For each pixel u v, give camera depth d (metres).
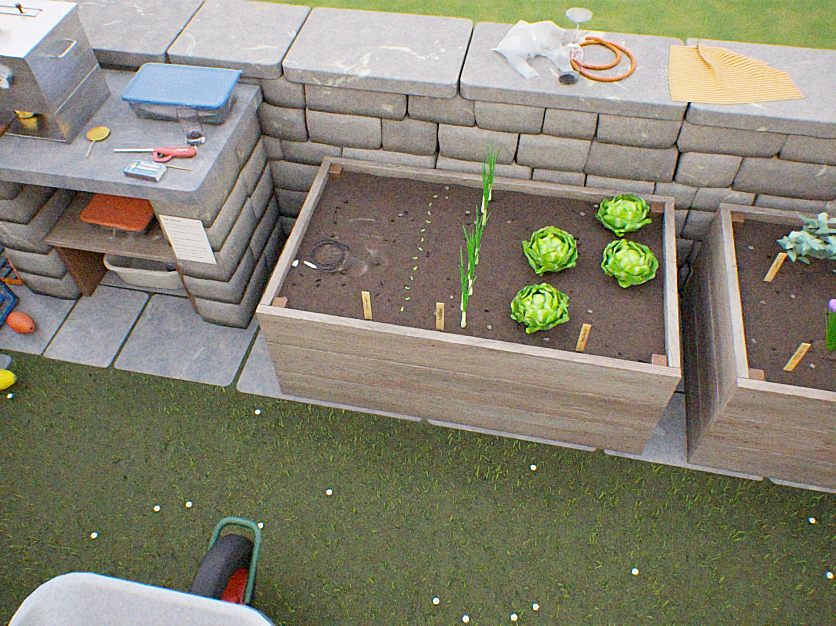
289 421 2.477
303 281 2.284
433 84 2.290
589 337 2.116
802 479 2.268
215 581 1.767
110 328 2.755
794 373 2.023
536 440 2.408
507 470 2.323
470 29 2.485
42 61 2.071
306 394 2.508
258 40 2.466
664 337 2.107
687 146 2.295
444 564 2.150
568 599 2.079
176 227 2.315
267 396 2.545
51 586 1.561
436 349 2.118
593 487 2.298
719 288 2.278
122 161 2.186
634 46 2.392
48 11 2.146
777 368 2.037
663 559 2.147
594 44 2.405
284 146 2.659
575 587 2.100
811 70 2.279
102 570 2.161
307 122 2.542
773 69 2.276
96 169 2.164
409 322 2.167
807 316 2.153
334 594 2.101
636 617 2.044
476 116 2.372
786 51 2.351
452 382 2.245
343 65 2.357
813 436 2.069
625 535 2.196
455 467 2.353
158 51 2.433
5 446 2.439
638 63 2.327
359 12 2.574
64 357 2.671
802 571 2.117
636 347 2.091
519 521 2.231
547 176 2.513
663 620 2.037
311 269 2.315
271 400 2.533
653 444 2.390
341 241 2.393
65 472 2.372
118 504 2.295
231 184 2.395
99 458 2.402
